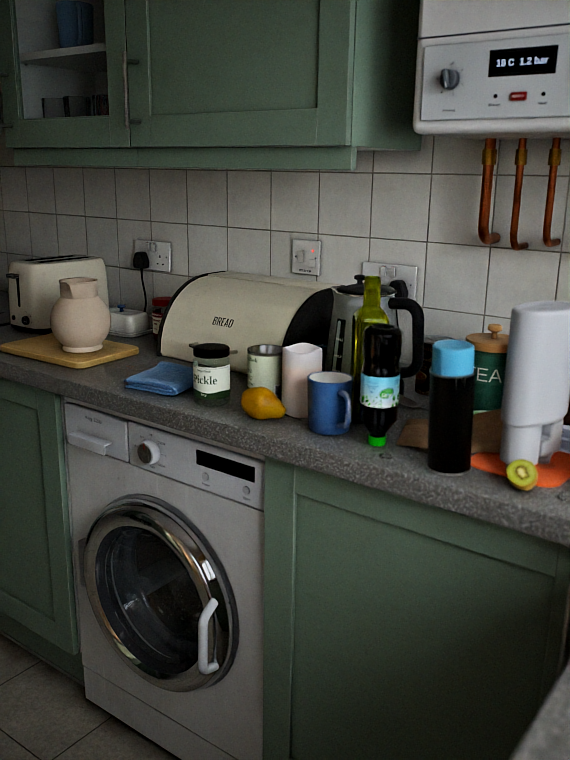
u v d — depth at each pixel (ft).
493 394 4.607
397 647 4.145
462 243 5.353
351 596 4.267
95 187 7.572
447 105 4.212
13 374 5.620
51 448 5.729
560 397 3.597
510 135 4.375
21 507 6.228
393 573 4.053
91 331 5.665
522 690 3.726
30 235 8.395
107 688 6.099
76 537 5.889
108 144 5.858
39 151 6.497
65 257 6.976
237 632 5.016
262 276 6.108
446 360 3.522
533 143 4.911
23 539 6.319
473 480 3.637
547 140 4.855
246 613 4.882
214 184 6.623
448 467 3.674
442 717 4.062
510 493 3.496
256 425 4.369
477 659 3.847
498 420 4.204
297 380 4.449
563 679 2.218
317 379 4.342
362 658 4.318
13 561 6.500
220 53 5.052
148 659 5.483
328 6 4.468
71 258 6.955
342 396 4.091
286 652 4.650
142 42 5.417
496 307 5.302
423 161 5.398
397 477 3.736
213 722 5.339
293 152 4.924
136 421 5.133
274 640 4.692
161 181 7.002
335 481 4.126
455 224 5.354
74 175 7.727
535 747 1.955
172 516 5.027
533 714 3.718
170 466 5.005
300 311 5.266
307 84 4.698
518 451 3.607
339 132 4.605
